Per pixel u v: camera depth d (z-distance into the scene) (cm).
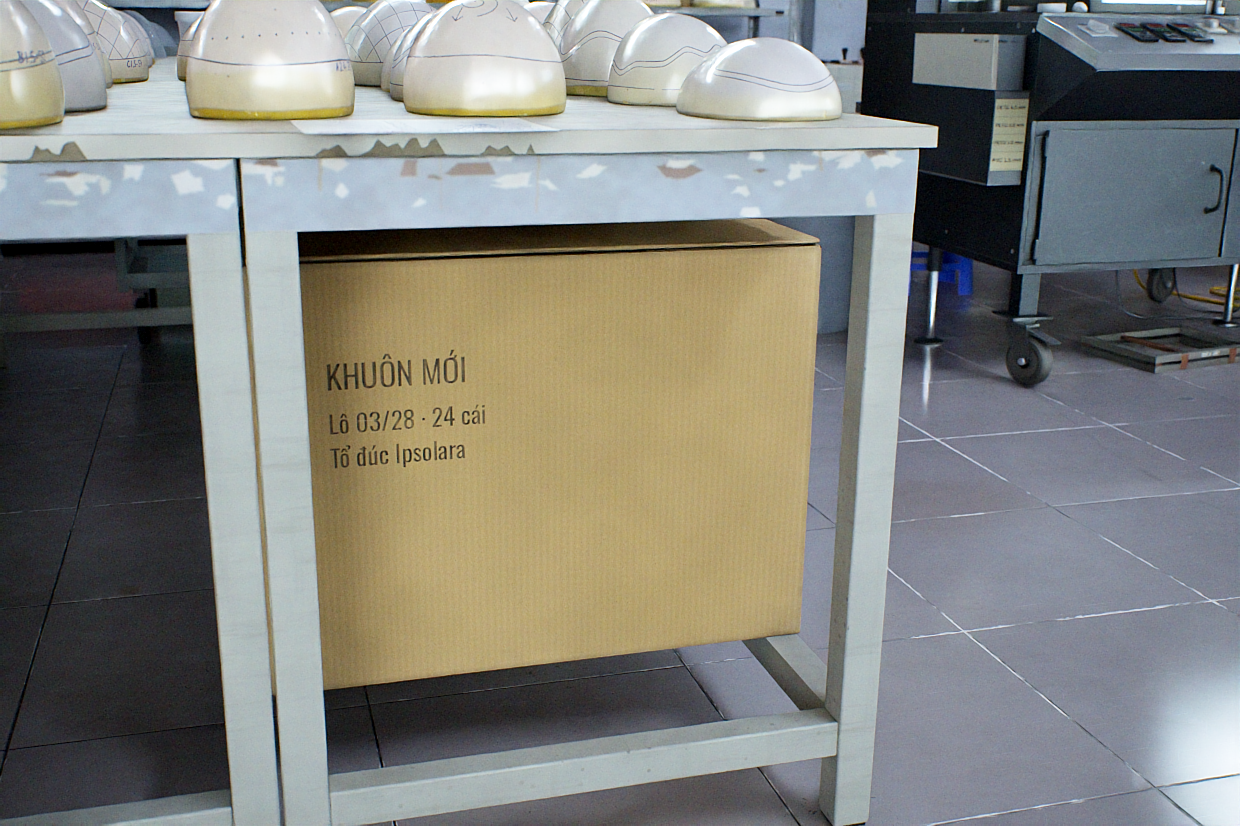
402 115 127.9
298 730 122.6
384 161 110.5
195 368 330.0
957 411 301.0
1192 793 151.1
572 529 147.5
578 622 150.9
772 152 119.7
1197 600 202.4
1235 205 321.8
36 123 108.9
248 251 109.5
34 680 173.6
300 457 115.5
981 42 304.0
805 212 122.2
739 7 528.0
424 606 145.2
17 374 322.4
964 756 158.2
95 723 163.2
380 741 159.9
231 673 119.2
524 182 114.2
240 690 119.9
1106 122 307.5
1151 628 192.7
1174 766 156.6
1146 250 318.4
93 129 107.4
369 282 133.7
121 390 309.7
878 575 135.5
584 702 169.7
